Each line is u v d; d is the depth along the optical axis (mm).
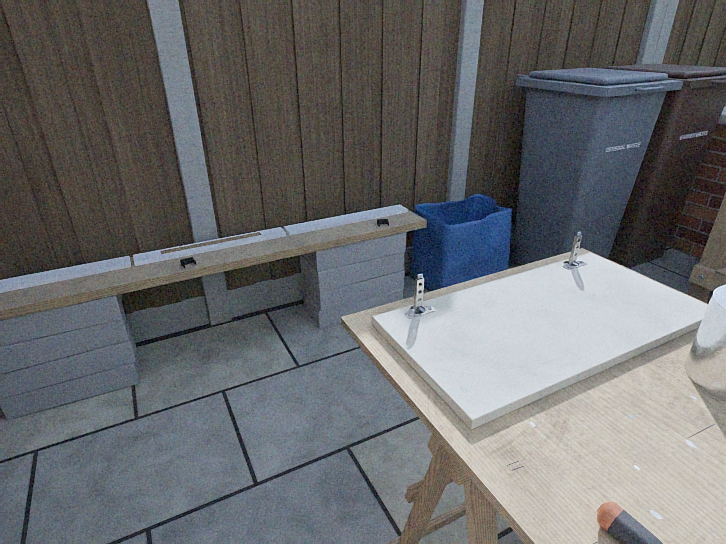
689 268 2611
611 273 1015
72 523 1295
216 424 1614
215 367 1887
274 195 2052
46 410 1683
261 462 1471
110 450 1519
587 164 2064
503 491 563
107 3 1513
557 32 2388
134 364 1761
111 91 1617
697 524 523
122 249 1863
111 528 1281
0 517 1313
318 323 2108
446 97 2259
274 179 2021
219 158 1878
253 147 1933
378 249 2068
